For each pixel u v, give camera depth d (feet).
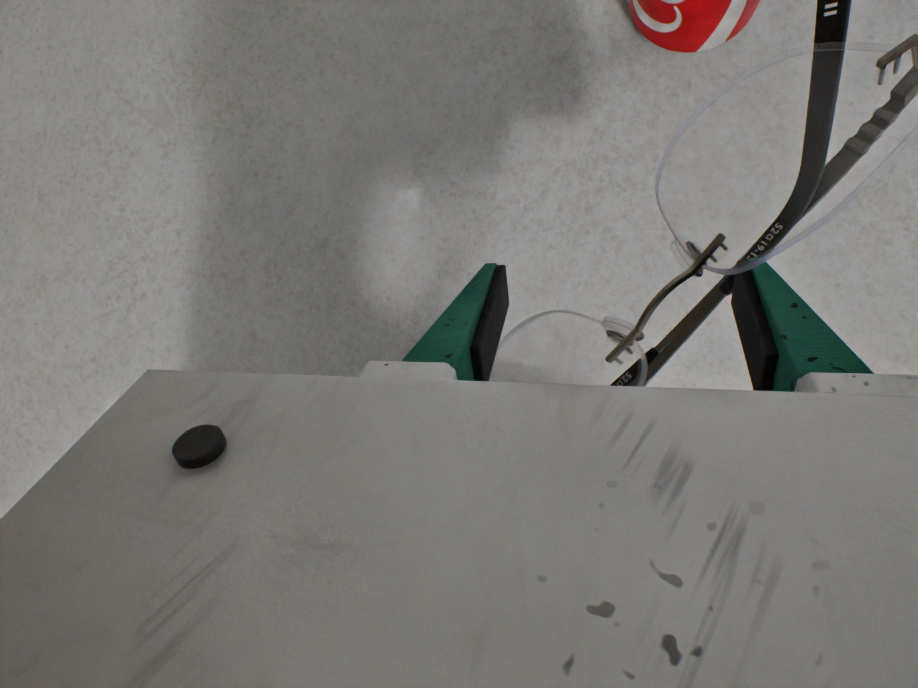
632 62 1.009
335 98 1.115
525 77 1.045
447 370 0.318
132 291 1.172
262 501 0.213
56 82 1.244
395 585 0.177
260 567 0.190
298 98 1.130
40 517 0.223
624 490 0.192
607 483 0.196
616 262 0.991
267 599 0.180
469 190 1.050
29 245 1.228
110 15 1.229
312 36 1.134
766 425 0.205
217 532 0.204
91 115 1.221
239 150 1.147
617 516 0.185
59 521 0.220
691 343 0.958
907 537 0.165
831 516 0.173
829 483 0.183
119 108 1.209
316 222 1.104
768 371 0.327
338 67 1.118
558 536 0.182
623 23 1.017
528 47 1.048
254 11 1.163
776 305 0.343
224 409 0.259
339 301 1.084
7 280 1.232
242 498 0.215
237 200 1.140
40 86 1.252
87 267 1.196
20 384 1.208
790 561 0.164
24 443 1.195
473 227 1.044
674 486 0.191
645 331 0.973
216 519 0.209
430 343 0.358
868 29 0.939
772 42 0.966
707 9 0.854
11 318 1.224
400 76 1.092
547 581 0.171
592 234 1.002
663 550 0.173
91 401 1.172
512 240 1.028
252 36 1.160
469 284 0.422
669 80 0.995
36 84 1.254
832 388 0.262
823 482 0.183
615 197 0.999
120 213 1.190
